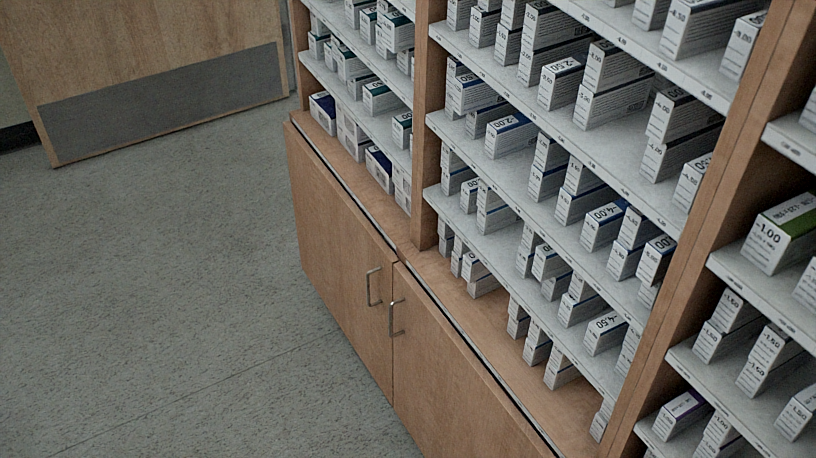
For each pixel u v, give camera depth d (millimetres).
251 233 2328
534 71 921
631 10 753
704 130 784
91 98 2456
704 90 655
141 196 2450
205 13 2490
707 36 678
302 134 1760
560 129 869
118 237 2306
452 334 1270
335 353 1990
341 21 1385
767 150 644
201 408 1858
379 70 1261
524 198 1019
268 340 2019
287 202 2439
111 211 2394
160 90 2574
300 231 1943
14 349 1984
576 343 1034
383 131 1398
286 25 2737
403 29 1176
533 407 1140
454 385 1328
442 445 1512
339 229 1622
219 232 2329
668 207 769
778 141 606
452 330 1277
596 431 1088
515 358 1208
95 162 2579
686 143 779
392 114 1439
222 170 2557
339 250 1680
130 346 1997
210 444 1785
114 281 2170
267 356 1979
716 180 678
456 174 1234
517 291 1104
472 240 1183
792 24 557
